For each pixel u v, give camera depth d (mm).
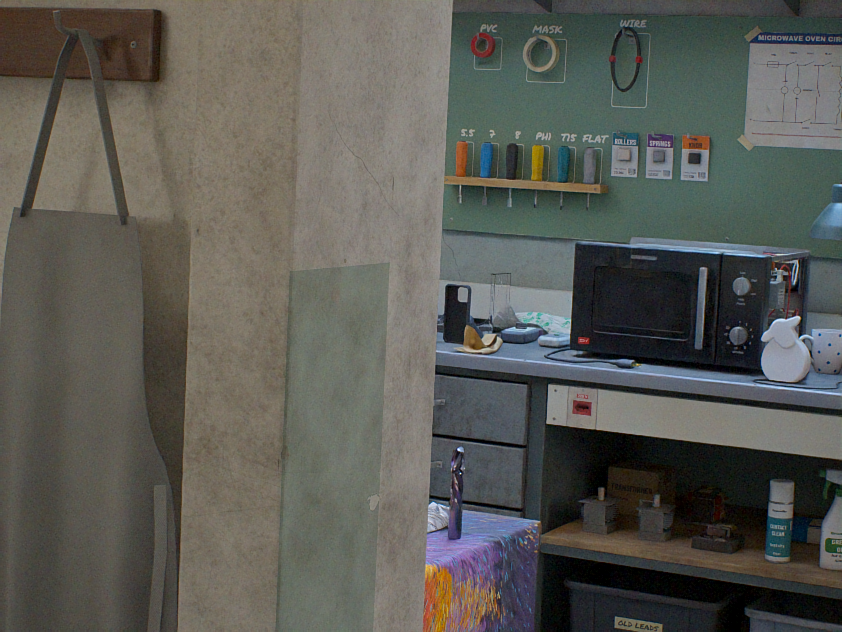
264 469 1800
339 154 1834
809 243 4822
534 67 5086
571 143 5105
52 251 2075
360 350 1908
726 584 4603
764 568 4213
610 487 4758
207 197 1809
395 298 1968
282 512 1797
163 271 2080
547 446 4448
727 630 4460
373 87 1884
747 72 4867
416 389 2031
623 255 4458
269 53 1766
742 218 4899
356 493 1927
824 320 4777
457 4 5251
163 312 2084
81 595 2095
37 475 2096
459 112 5253
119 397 2041
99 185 2112
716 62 4903
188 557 1848
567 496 4707
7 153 2169
